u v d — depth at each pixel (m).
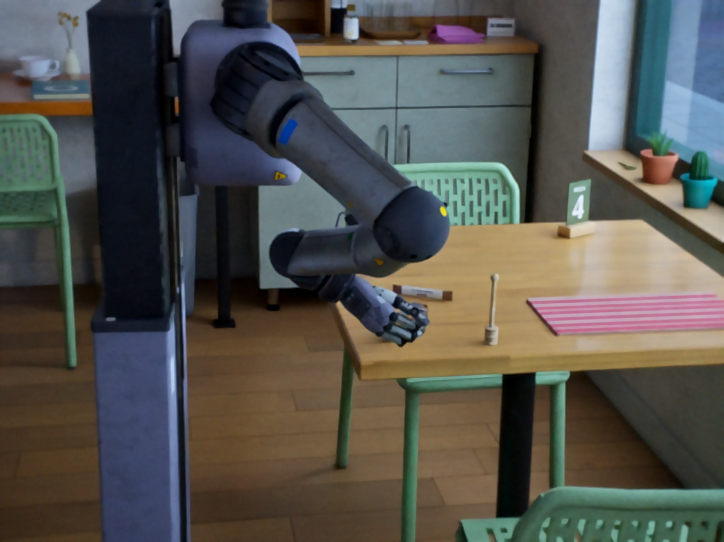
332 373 3.716
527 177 4.304
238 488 3.026
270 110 1.536
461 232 2.467
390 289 2.125
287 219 4.080
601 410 3.493
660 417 3.226
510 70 4.046
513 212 2.998
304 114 1.530
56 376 3.675
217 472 3.105
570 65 3.822
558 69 3.937
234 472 3.105
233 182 1.755
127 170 1.676
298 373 3.713
